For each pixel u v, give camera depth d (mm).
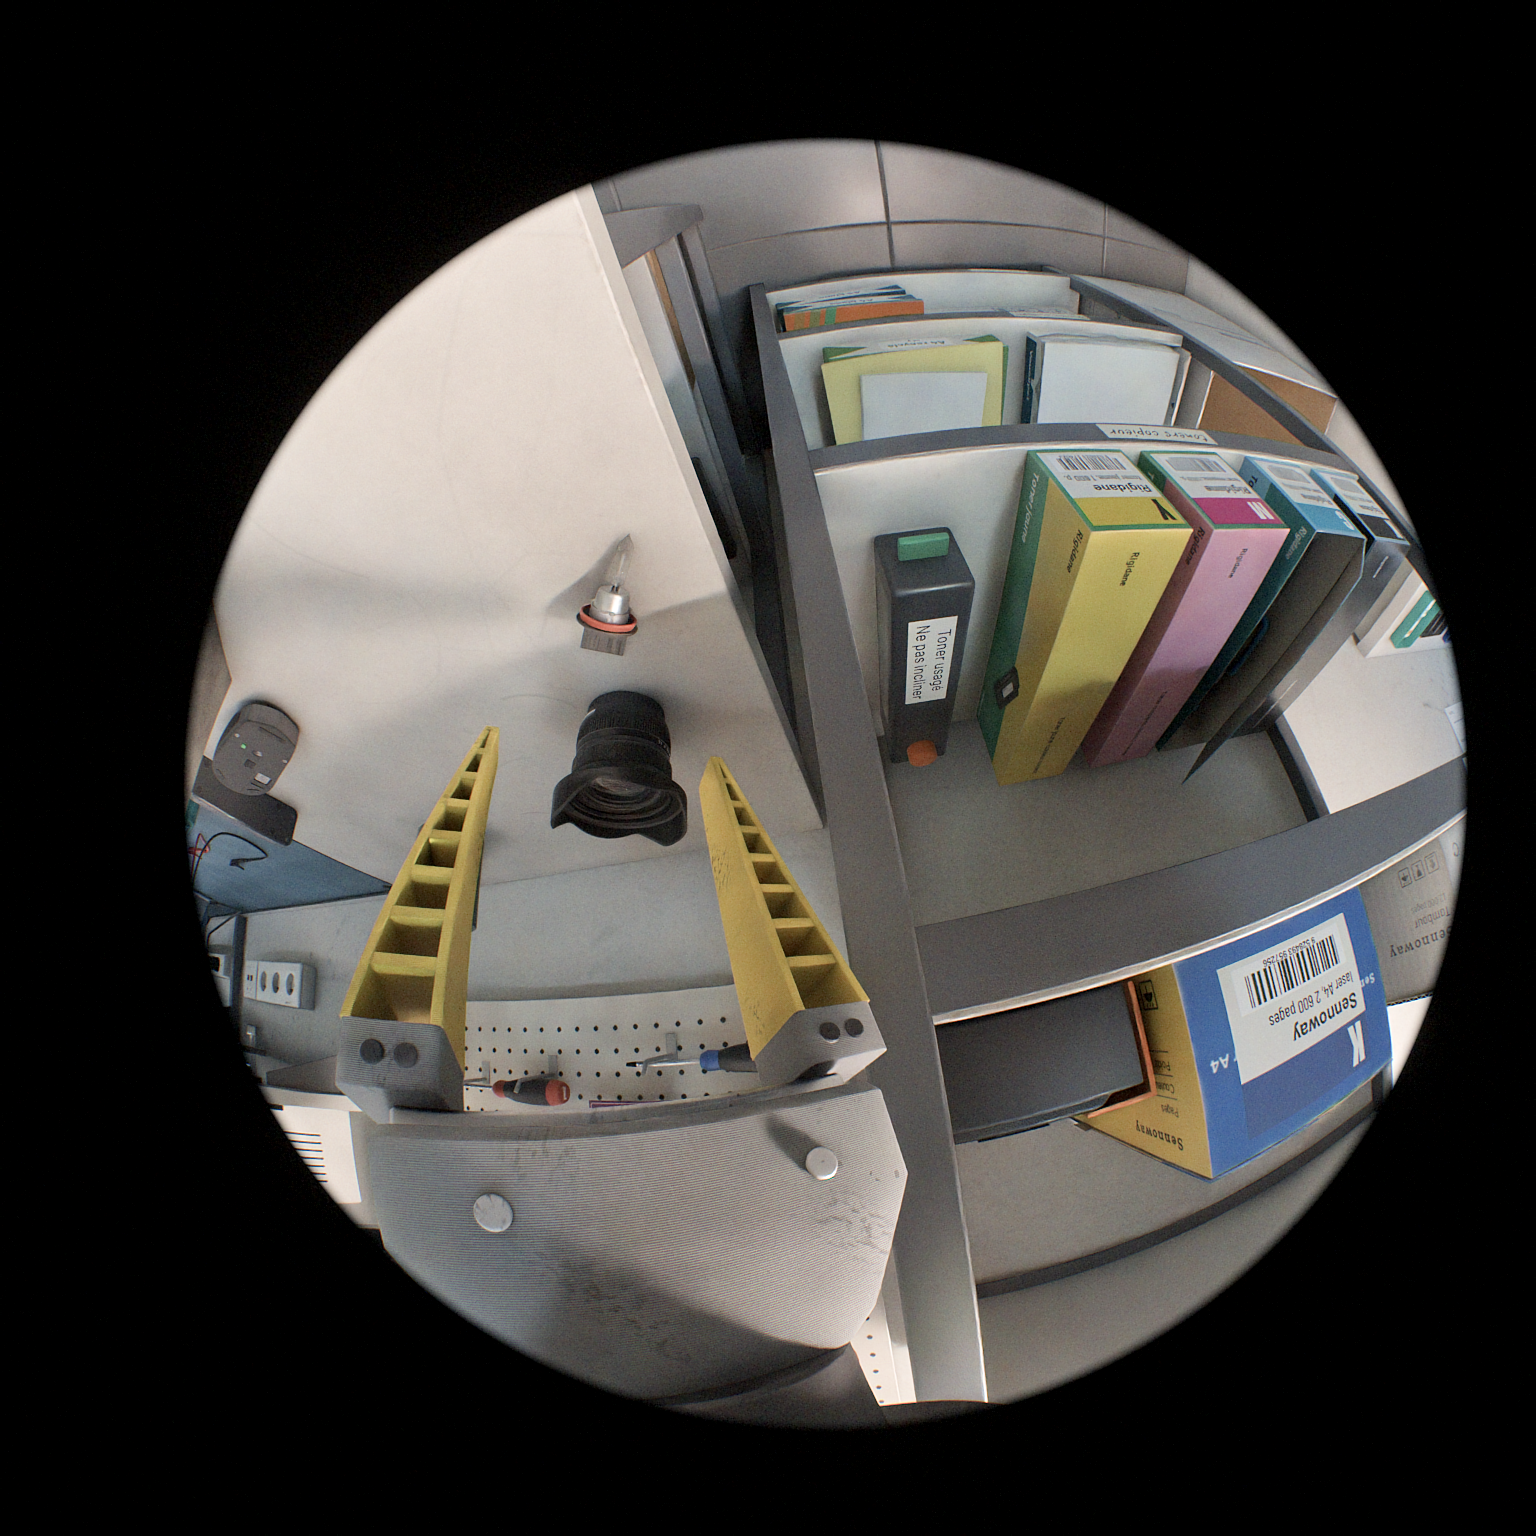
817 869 559
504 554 207
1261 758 529
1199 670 383
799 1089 96
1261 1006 151
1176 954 150
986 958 160
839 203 521
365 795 363
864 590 397
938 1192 129
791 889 131
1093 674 373
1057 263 611
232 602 155
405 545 183
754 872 130
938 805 571
